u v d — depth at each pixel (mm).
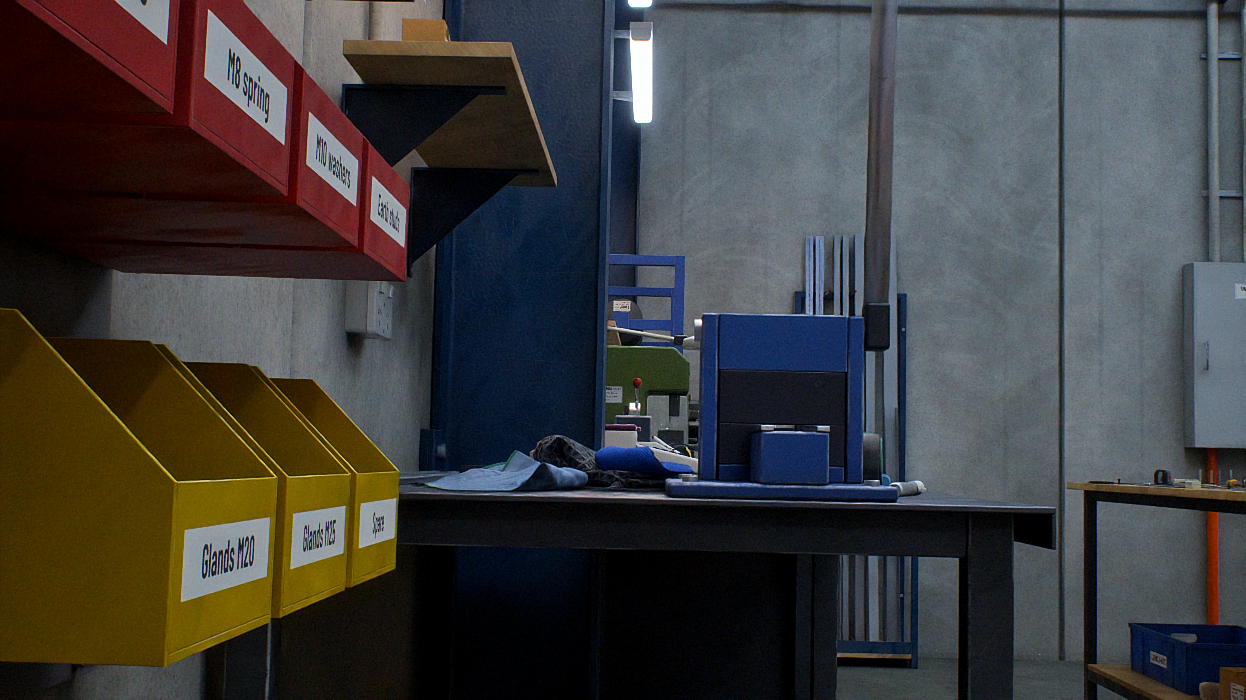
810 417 1369
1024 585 6988
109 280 991
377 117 1752
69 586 506
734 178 7161
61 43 414
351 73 1800
